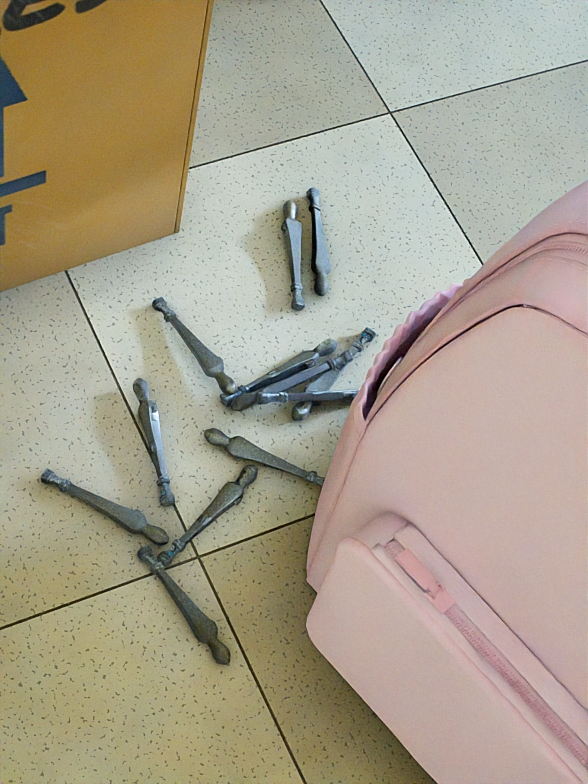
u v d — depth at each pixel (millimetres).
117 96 822
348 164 1013
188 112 865
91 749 802
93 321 930
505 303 575
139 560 858
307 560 858
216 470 891
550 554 634
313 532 835
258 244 972
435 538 714
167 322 936
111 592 847
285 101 1033
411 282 973
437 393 641
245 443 892
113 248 949
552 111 1060
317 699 832
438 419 650
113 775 797
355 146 1021
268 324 944
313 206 983
